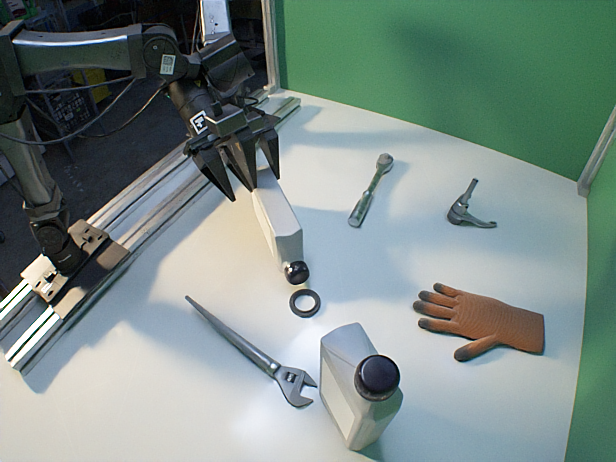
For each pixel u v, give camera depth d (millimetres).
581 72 708
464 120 976
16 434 481
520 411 507
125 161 2465
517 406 514
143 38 437
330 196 861
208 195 875
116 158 2497
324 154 973
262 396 553
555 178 900
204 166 558
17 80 385
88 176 2371
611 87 685
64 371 568
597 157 786
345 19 958
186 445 496
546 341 588
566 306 633
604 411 406
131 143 2620
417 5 830
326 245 761
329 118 1098
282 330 633
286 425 520
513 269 702
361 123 1076
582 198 844
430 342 606
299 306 665
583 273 683
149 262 739
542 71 766
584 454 403
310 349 607
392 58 969
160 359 594
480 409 518
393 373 334
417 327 628
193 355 601
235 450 493
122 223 819
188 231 797
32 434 483
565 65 722
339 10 947
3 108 403
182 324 642
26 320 636
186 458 482
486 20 764
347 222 804
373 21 922
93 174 2383
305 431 513
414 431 505
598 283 603
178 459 480
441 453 477
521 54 770
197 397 550
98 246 698
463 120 978
